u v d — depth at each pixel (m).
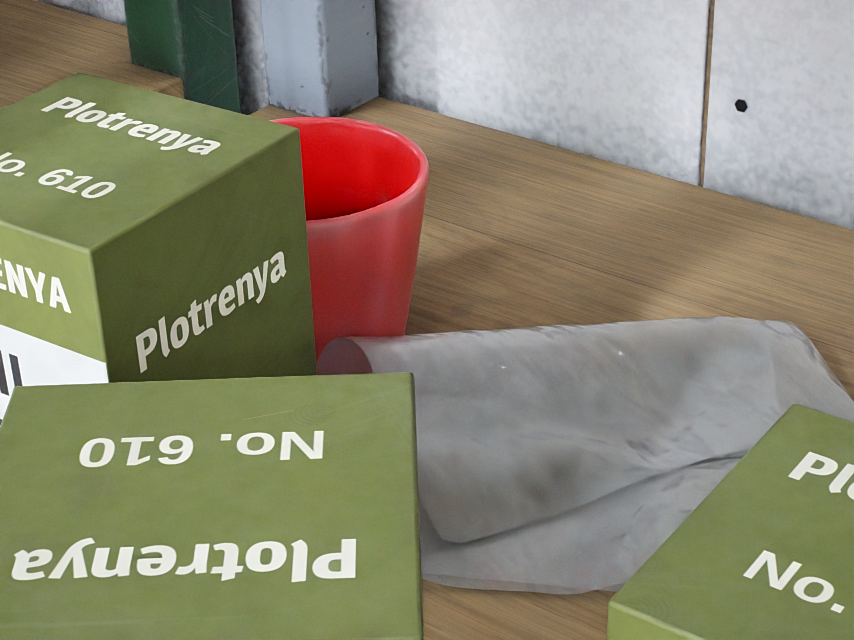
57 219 0.519
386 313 0.710
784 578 0.406
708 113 0.908
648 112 0.932
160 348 0.542
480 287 0.811
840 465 0.446
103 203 0.528
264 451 0.406
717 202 0.883
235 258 0.563
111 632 0.350
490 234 0.859
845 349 0.752
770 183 0.902
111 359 0.522
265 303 0.585
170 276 0.536
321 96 0.984
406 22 1.015
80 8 1.203
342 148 0.753
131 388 0.432
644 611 0.397
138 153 0.560
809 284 0.804
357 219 0.669
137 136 0.572
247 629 0.350
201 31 1.054
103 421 0.419
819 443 0.455
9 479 0.399
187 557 0.371
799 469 0.445
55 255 0.511
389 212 0.677
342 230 0.669
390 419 0.416
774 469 0.445
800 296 0.794
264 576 0.365
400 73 1.036
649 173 0.916
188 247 0.540
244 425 0.416
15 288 0.530
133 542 0.376
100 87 0.612
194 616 0.354
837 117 0.860
